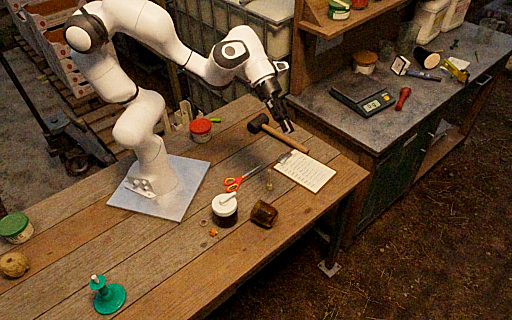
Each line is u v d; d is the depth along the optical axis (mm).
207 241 1277
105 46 1077
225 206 1263
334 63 1892
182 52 1087
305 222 1314
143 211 1366
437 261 2042
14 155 2852
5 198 2528
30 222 1375
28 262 1252
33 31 3178
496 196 2345
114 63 1104
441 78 1807
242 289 1979
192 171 1503
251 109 1813
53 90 3499
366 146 1521
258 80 1055
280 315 1869
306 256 2104
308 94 1796
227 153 1593
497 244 2099
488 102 3045
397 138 1542
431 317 1827
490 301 1869
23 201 2505
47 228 1352
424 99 1720
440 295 1904
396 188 2085
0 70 3830
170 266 1214
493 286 1924
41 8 3162
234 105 1844
